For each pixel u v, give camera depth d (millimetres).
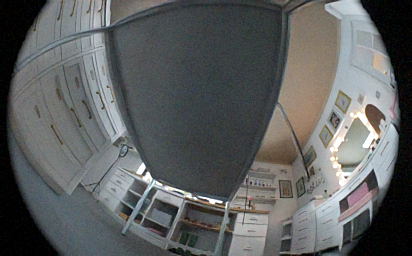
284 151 2477
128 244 508
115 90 672
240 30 367
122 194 1479
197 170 945
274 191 2015
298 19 1034
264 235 1031
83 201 721
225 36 397
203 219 1710
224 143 700
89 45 451
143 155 1058
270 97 446
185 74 533
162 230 1473
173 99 627
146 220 1313
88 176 2049
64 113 402
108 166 2451
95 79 596
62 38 184
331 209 551
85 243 134
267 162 2735
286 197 1893
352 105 823
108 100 751
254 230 1127
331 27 776
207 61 474
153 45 483
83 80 498
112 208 1231
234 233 1139
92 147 642
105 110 744
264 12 294
